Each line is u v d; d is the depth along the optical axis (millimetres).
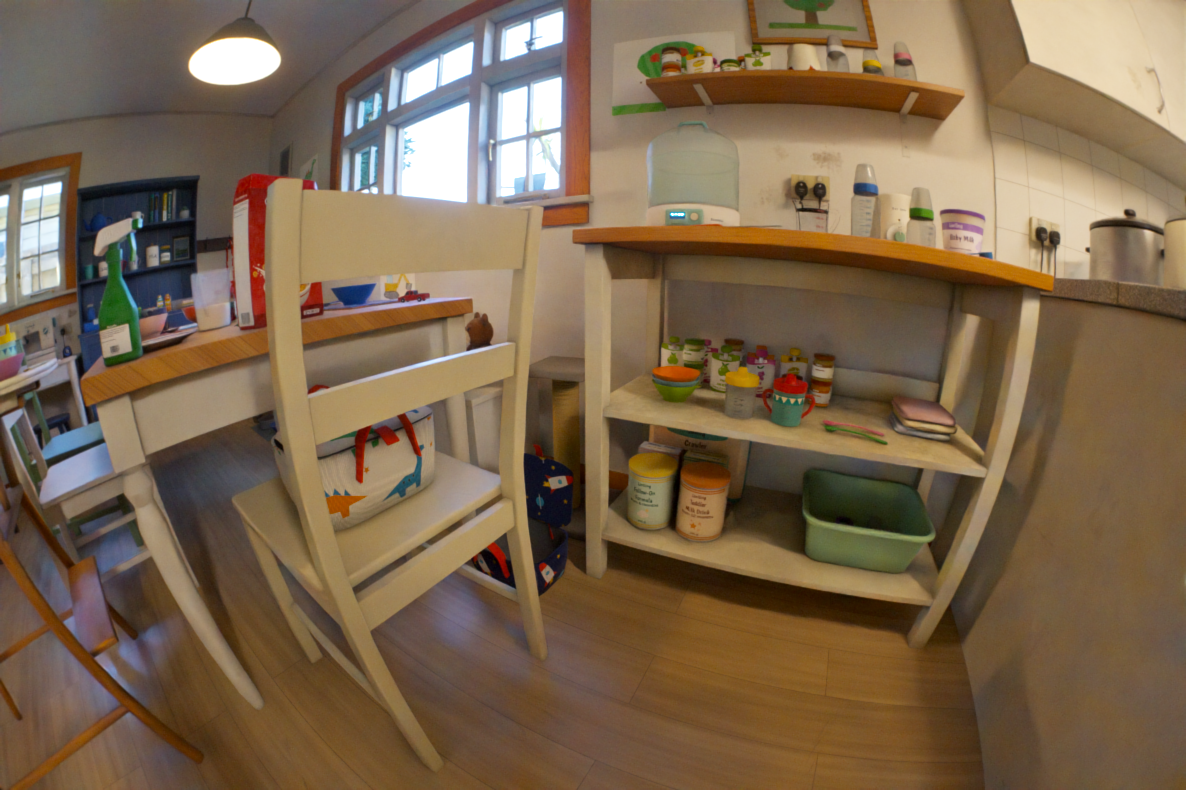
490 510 667
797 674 736
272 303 276
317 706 601
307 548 490
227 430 2064
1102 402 345
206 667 578
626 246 930
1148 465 209
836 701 642
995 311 615
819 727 591
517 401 640
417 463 644
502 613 964
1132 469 247
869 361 1049
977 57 572
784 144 986
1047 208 619
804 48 754
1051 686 287
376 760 521
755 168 1049
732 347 1062
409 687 709
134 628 563
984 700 469
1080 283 381
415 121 1647
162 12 544
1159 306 174
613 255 944
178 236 1787
